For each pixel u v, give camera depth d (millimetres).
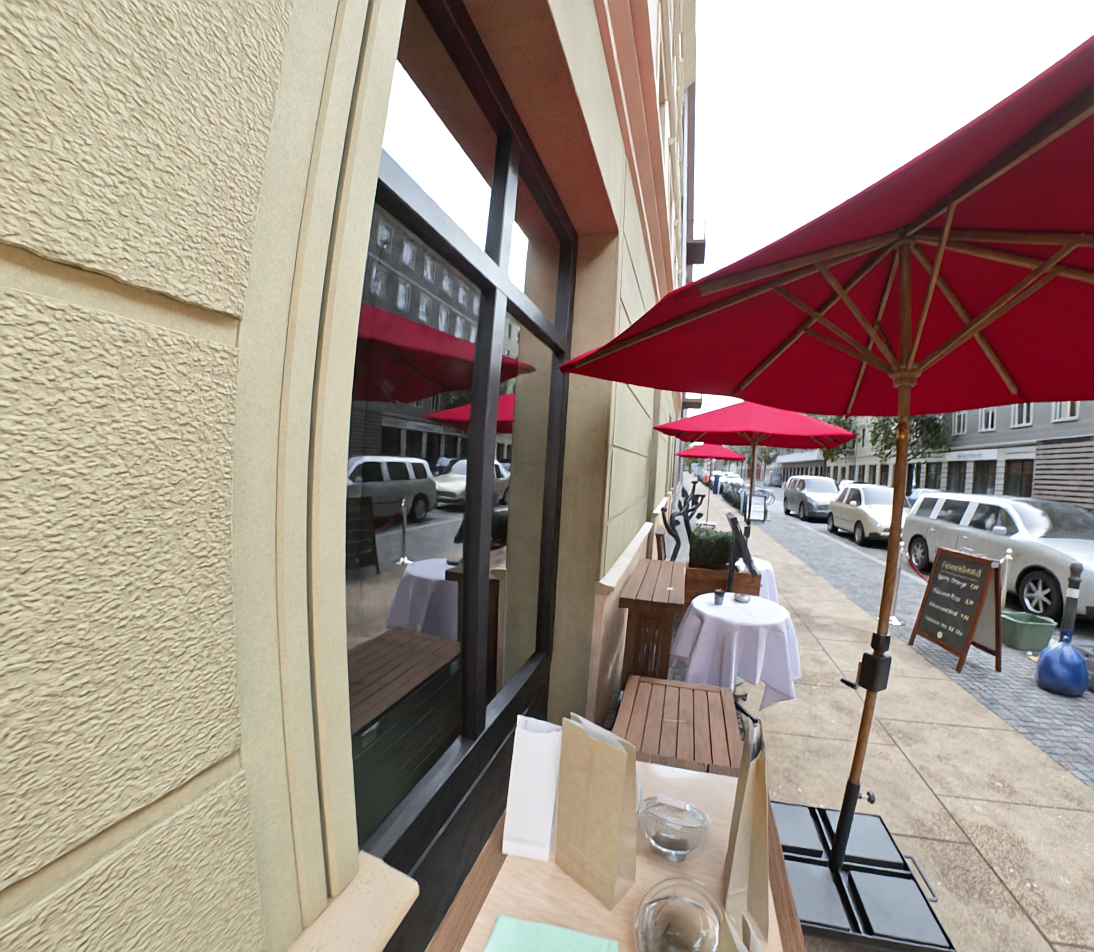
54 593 203
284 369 368
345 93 381
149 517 255
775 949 464
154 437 256
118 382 232
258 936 323
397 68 1353
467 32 921
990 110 328
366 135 416
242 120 284
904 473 1228
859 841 1356
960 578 3251
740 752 1394
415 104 1529
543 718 2070
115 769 230
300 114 341
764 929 477
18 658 187
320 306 398
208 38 249
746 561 2891
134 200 226
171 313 265
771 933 486
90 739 217
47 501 200
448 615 2632
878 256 1309
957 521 5974
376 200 789
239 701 324
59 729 203
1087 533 4474
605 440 2049
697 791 780
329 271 406
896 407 2048
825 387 2098
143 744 247
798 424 3773
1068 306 1101
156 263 245
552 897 541
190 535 284
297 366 378
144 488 251
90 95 195
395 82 1416
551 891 551
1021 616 3624
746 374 1981
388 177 743
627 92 1786
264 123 302
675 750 1416
